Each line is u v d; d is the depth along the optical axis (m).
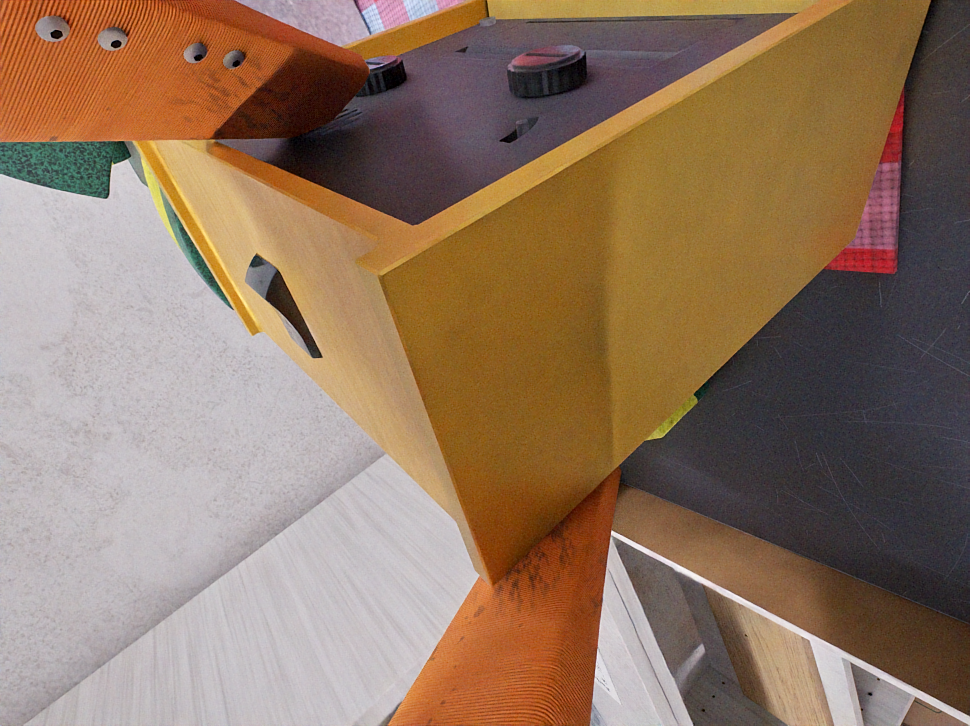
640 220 0.057
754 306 0.090
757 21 0.085
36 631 0.488
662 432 0.159
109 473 0.503
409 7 0.179
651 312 0.067
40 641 0.490
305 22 0.186
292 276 0.072
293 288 0.076
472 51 0.113
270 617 0.438
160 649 0.464
